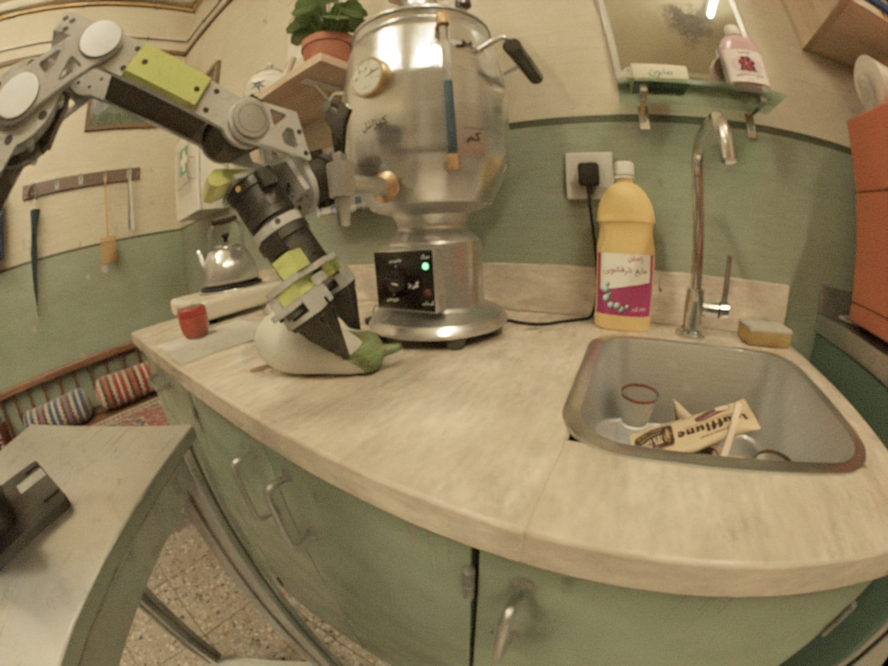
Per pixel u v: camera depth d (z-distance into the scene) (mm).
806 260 327
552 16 424
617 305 464
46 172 701
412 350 451
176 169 1063
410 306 445
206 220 1247
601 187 494
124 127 1003
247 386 356
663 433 329
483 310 471
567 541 147
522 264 600
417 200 394
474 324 437
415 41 307
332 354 353
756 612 104
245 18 823
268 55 806
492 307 492
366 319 591
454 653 317
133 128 1061
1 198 87
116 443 242
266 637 606
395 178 373
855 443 116
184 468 261
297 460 265
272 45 786
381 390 339
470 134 356
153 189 1271
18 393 691
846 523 69
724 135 213
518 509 174
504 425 263
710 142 375
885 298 150
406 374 375
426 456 231
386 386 347
